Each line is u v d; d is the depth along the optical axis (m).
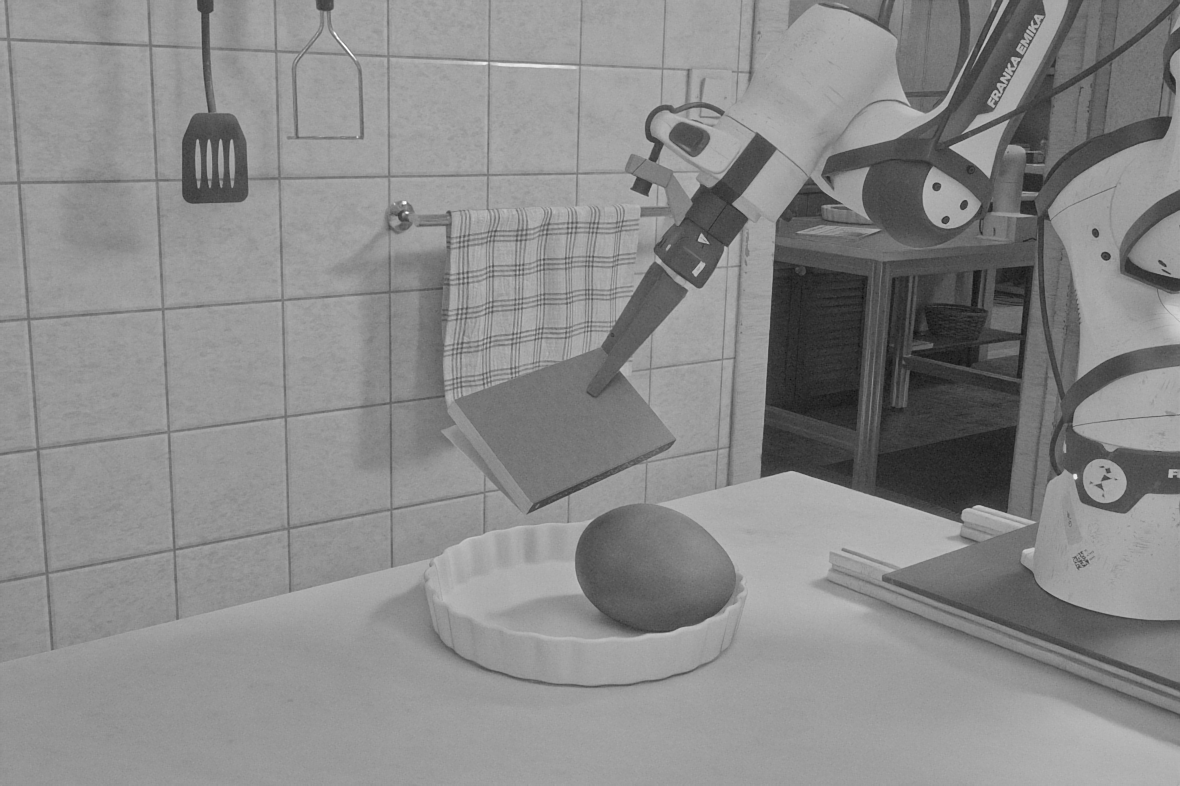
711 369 2.072
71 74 1.411
